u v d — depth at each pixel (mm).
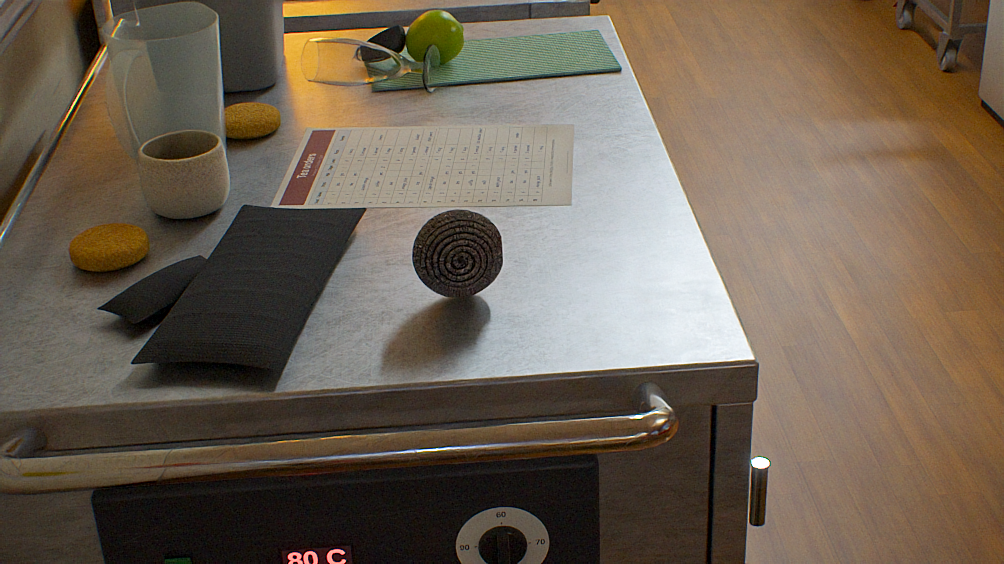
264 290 1185
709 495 1205
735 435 1160
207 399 1096
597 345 1143
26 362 1154
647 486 1173
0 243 1265
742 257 3254
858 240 3307
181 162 1342
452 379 1106
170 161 1342
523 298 1216
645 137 1520
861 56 4410
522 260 1279
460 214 1188
